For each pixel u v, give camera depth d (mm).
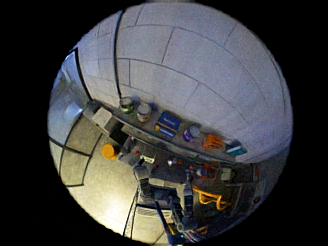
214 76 261
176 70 305
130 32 132
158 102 518
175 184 1544
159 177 885
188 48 198
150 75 358
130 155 926
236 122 408
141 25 106
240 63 147
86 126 885
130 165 779
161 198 537
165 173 943
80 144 718
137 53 251
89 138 1025
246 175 1350
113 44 166
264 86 125
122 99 437
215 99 355
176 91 404
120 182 1146
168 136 504
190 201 303
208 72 259
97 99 787
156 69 321
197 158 768
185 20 77
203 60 222
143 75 366
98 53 199
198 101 409
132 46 213
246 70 151
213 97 351
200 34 125
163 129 453
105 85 498
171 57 253
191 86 350
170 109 540
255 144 482
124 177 1264
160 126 444
